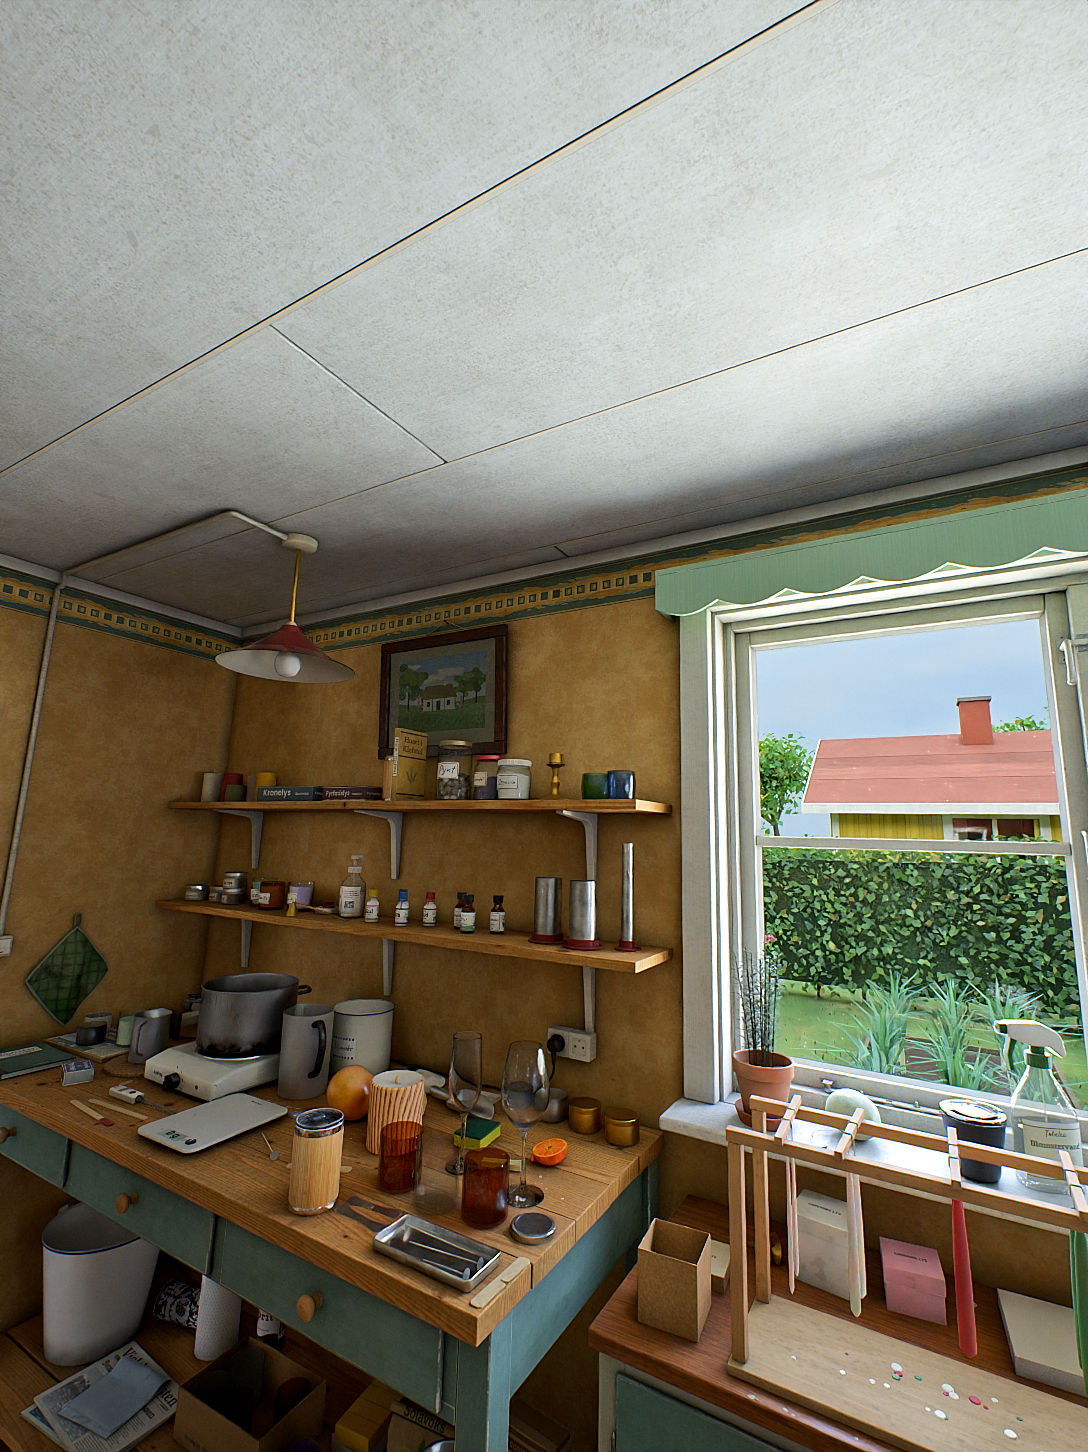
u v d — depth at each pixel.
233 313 0.914
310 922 1.665
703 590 1.381
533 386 1.044
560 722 1.622
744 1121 1.184
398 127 0.667
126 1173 1.218
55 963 1.797
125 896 1.968
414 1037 1.687
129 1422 1.373
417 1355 0.855
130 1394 1.431
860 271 0.819
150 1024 1.600
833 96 0.628
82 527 1.585
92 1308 1.542
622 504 1.406
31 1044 1.690
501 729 1.684
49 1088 1.448
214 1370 1.422
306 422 1.153
